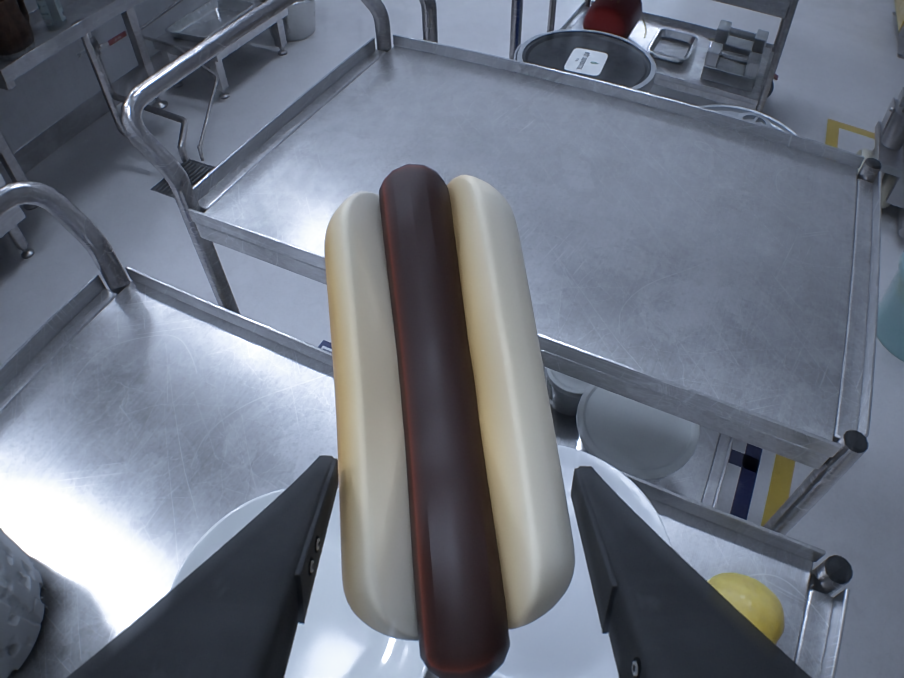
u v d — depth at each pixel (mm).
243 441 585
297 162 854
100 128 2473
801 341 653
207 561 129
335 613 478
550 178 825
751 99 2134
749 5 1915
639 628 118
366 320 190
